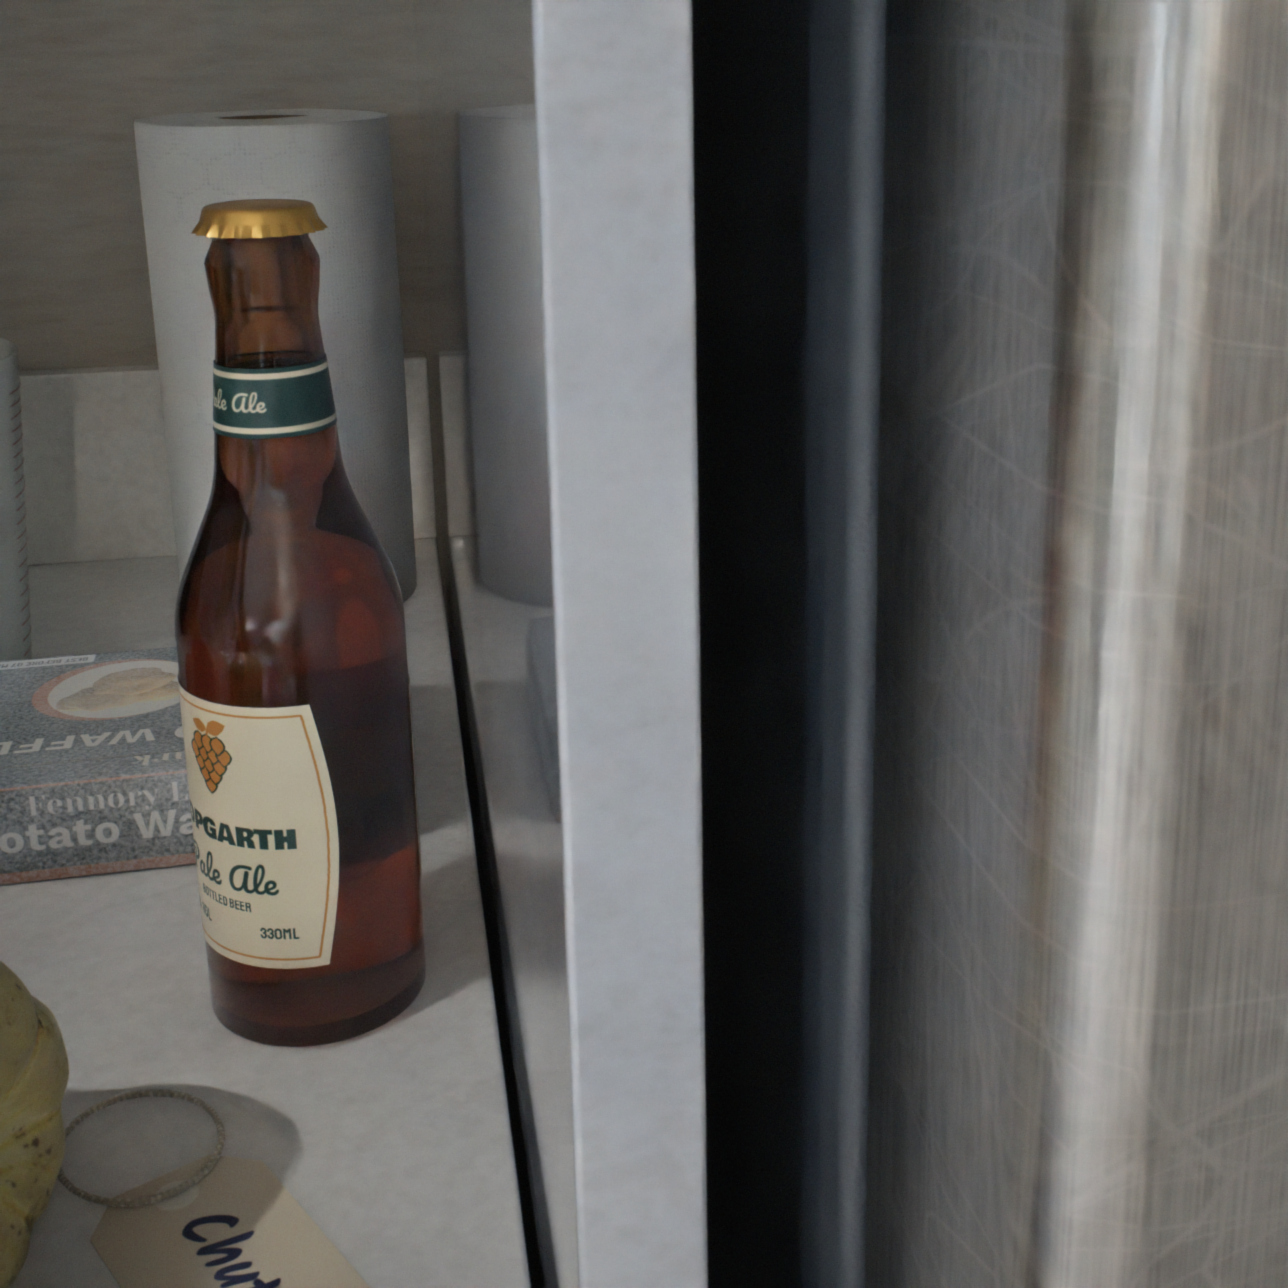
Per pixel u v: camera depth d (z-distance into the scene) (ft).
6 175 2.697
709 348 1.146
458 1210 1.290
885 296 0.756
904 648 0.760
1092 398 0.557
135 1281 1.217
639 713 0.826
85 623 2.538
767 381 0.974
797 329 0.895
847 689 0.844
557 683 0.817
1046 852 0.612
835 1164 0.924
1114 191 0.534
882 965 0.828
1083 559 0.572
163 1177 1.325
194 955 1.642
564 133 0.748
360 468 2.487
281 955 1.461
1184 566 0.558
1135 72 0.522
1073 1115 0.620
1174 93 0.521
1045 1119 0.635
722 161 1.064
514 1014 1.425
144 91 2.706
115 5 2.665
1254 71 0.516
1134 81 0.522
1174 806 0.580
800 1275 1.033
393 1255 1.244
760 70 0.944
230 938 1.473
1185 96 0.520
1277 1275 0.642
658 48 0.747
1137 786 0.581
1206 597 0.560
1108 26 0.527
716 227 1.096
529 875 1.113
